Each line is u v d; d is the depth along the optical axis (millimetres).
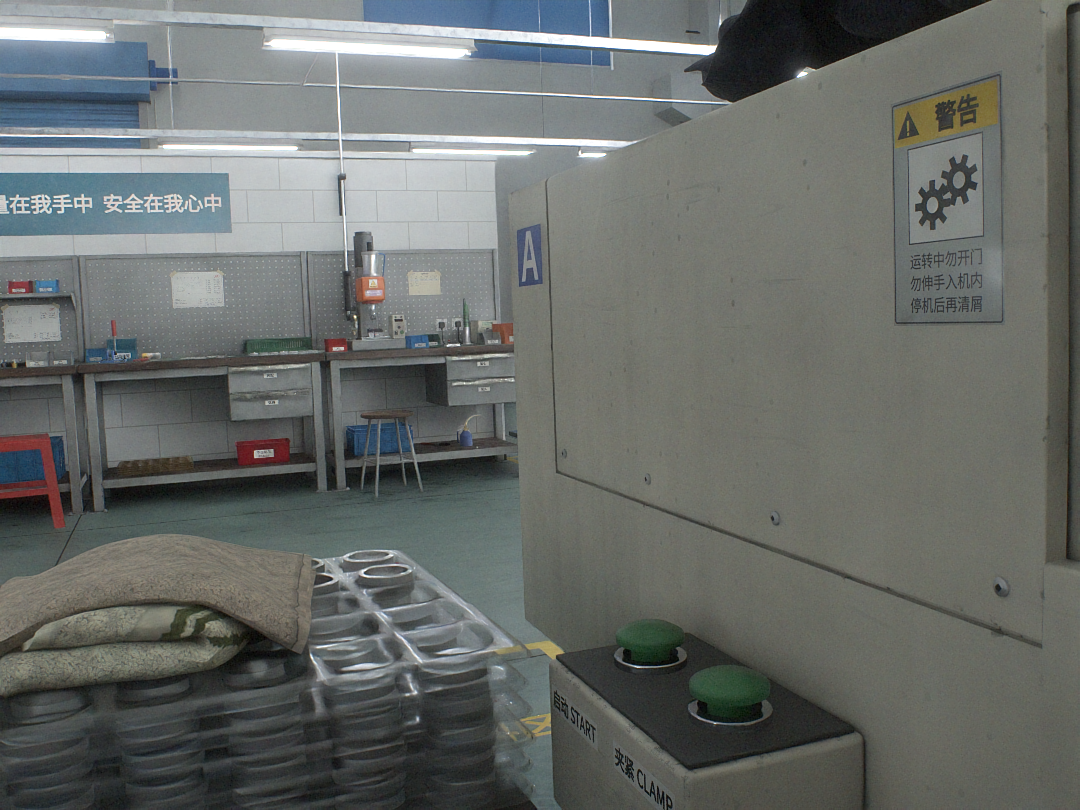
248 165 5957
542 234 817
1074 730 348
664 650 542
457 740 557
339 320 6182
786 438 508
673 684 526
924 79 397
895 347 426
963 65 377
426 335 5838
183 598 523
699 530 600
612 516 721
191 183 5847
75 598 514
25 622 507
